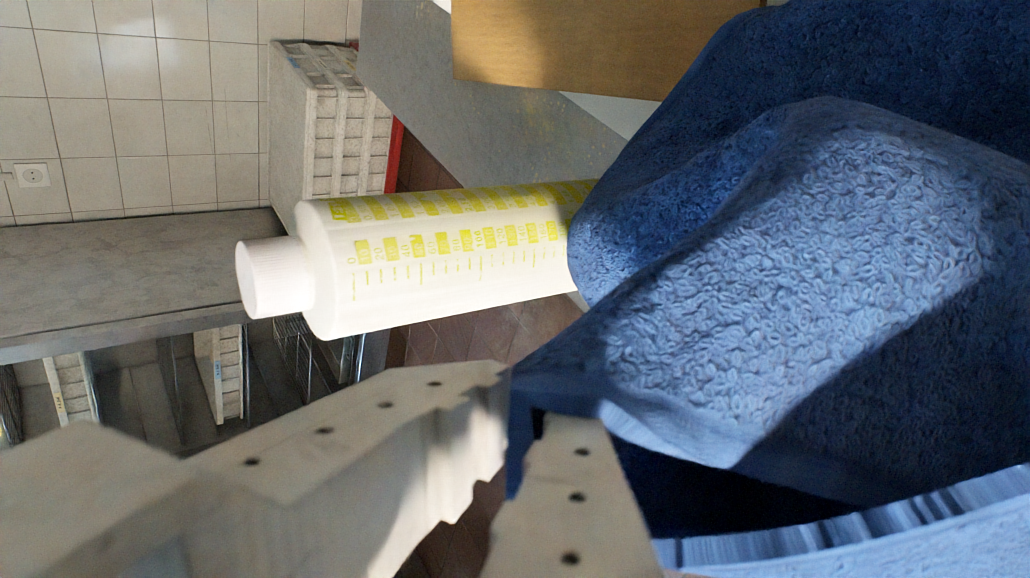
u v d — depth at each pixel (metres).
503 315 2.020
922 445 0.112
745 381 0.096
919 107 0.180
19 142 1.978
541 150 0.341
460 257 0.235
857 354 0.104
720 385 0.095
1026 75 0.161
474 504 2.411
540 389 0.085
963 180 0.112
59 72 1.923
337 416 0.082
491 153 0.381
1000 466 0.118
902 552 0.093
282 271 0.211
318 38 2.260
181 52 2.060
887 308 0.105
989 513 0.086
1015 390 0.112
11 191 2.048
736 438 0.094
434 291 0.233
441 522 2.699
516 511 0.065
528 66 0.327
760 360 0.098
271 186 2.396
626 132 0.284
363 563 0.076
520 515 0.064
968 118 0.173
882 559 0.094
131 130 2.122
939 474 0.116
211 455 0.070
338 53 2.166
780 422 0.098
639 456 0.118
